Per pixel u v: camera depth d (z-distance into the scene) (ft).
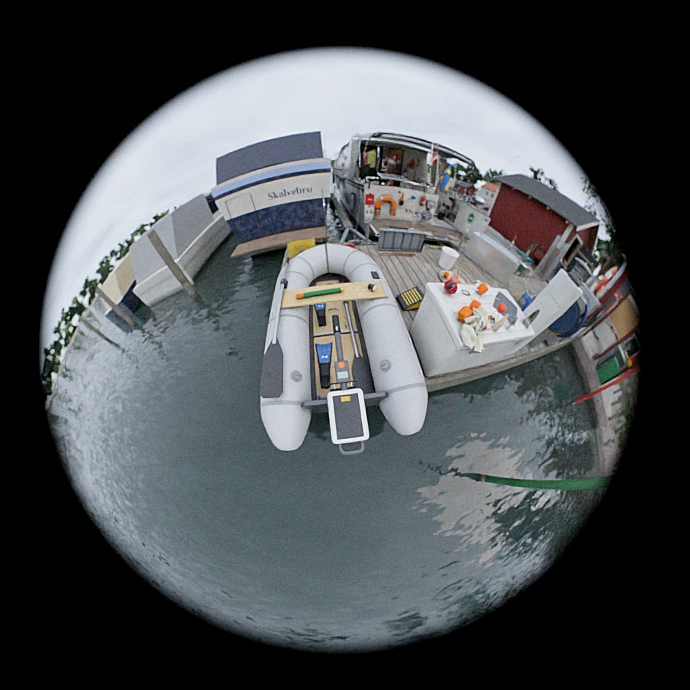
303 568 2.331
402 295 5.201
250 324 6.972
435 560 2.146
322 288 4.032
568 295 1.380
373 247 7.314
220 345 6.475
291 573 2.161
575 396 3.822
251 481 3.902
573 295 1.253
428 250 7.417
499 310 2.343
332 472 4.166
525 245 9.716
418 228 9.177
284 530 3.114
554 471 2.389
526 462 3.250
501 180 7.743
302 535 3.060
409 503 3.510
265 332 6.706
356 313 5.088
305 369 3.395
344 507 3.594
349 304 5.231
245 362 6.021
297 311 3.917
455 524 2.811
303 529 3.179
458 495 3.369
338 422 2.240
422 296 4.837
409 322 4.915
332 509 3.564
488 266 6.573
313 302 3.793
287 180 6.064
